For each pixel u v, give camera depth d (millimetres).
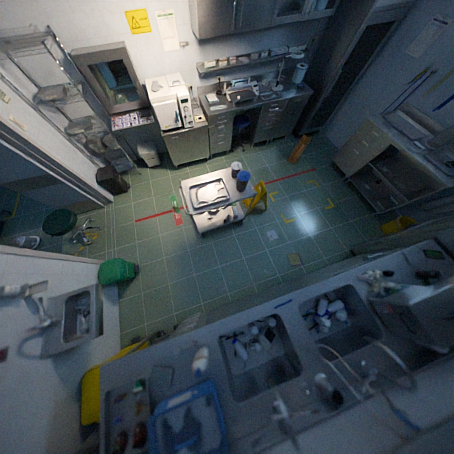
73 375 1208
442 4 1550
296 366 1050
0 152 1404
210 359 1017
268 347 1134
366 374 919
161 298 1973
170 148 2364
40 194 1955
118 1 1419
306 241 2241
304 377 969
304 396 933
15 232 2408
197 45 1844
